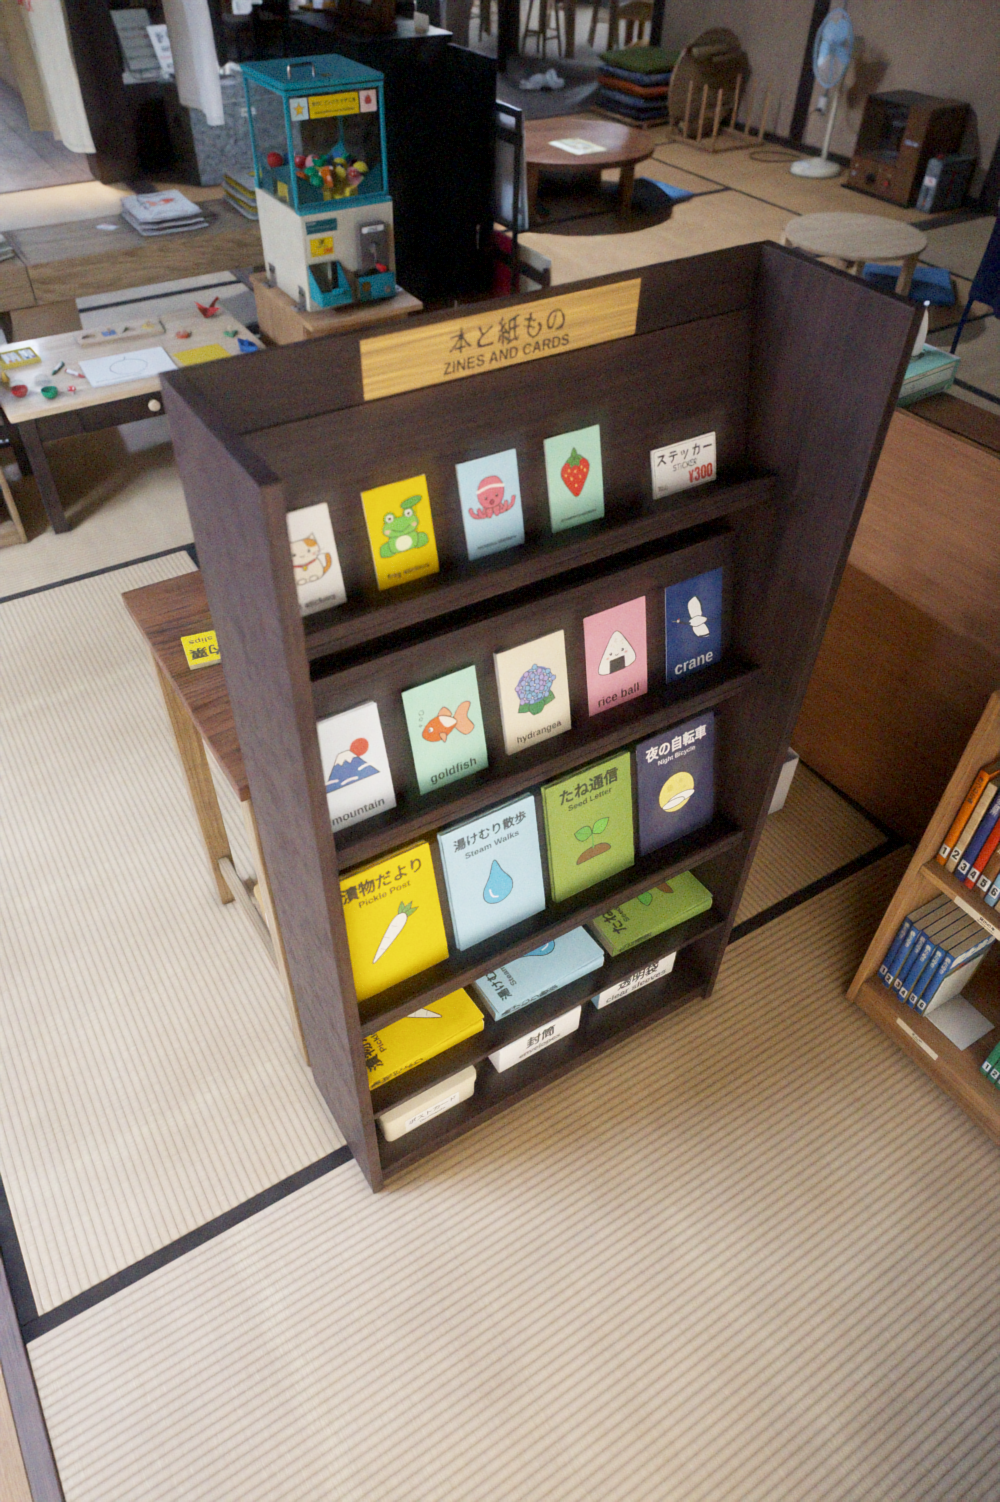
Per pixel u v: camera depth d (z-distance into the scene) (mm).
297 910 1277
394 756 1229
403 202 3876
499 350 1047
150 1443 1402
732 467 1295
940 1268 1580
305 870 1130
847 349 1100
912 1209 1644
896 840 2218
